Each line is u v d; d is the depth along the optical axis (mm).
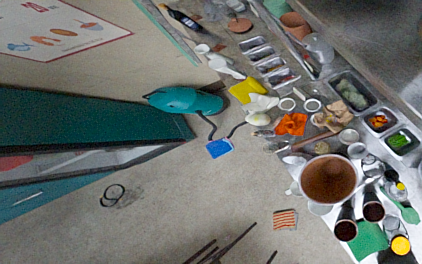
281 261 1103
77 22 665
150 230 1146
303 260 1107
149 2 194
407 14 134
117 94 1047
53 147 698
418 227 481
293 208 1207
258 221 1176
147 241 1125
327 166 490
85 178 1056
